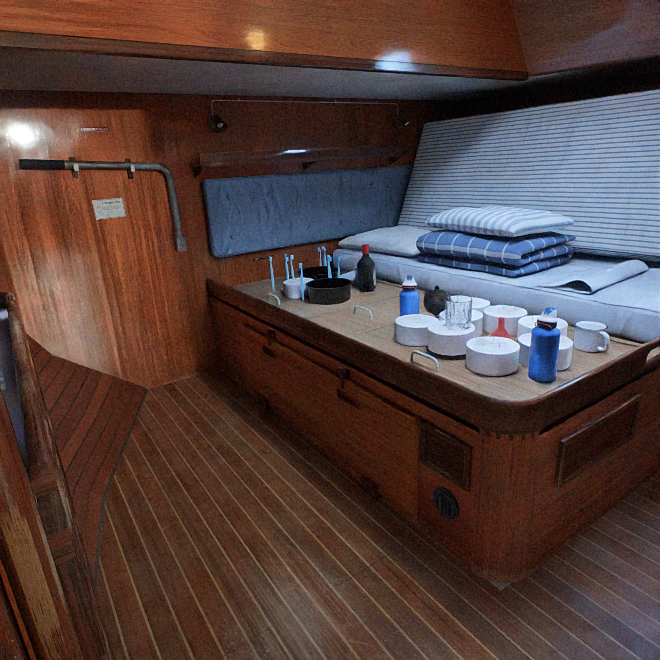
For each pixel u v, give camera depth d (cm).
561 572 128.0
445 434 124.3
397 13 187.7
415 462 137.3
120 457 192.4
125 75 178.0
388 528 147.0
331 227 287.1
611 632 111.4
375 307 210.4
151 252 236.8
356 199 292.1
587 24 209.9
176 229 235.7
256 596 126.4
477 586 125.3
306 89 236.7
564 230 221.3
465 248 209.8
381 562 134.7
